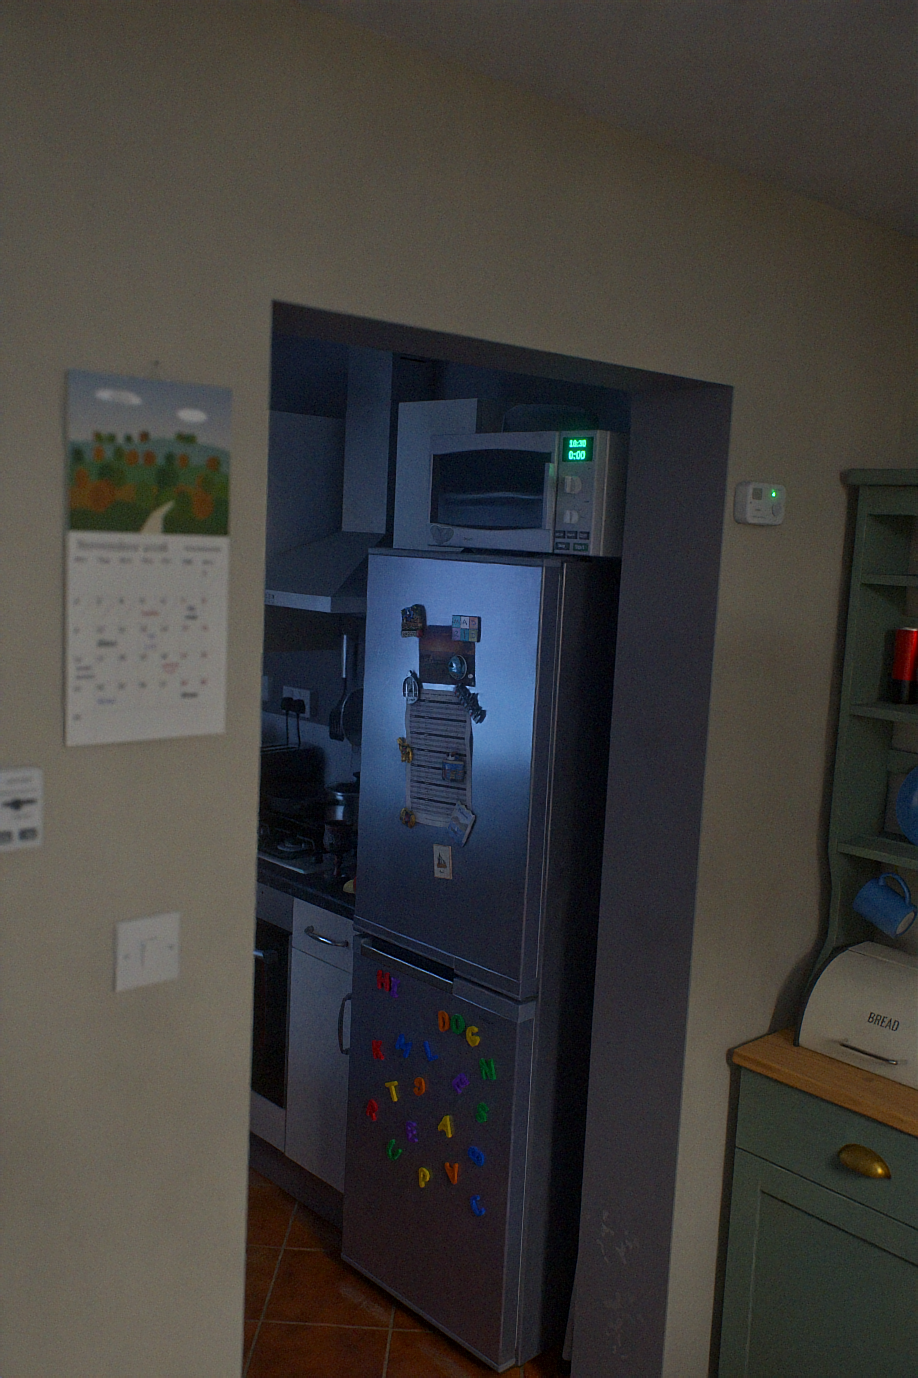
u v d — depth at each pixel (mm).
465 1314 2808
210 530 1551
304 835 3760
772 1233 2458
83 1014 1529
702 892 2378
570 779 2652
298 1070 3350
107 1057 1559
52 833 1471
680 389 2332
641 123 1944
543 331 1908
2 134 1334
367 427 3651
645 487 2403
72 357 1415
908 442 2641
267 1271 3153
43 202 1372
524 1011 2645
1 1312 1506
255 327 1569
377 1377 2784
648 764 2434
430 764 2790
